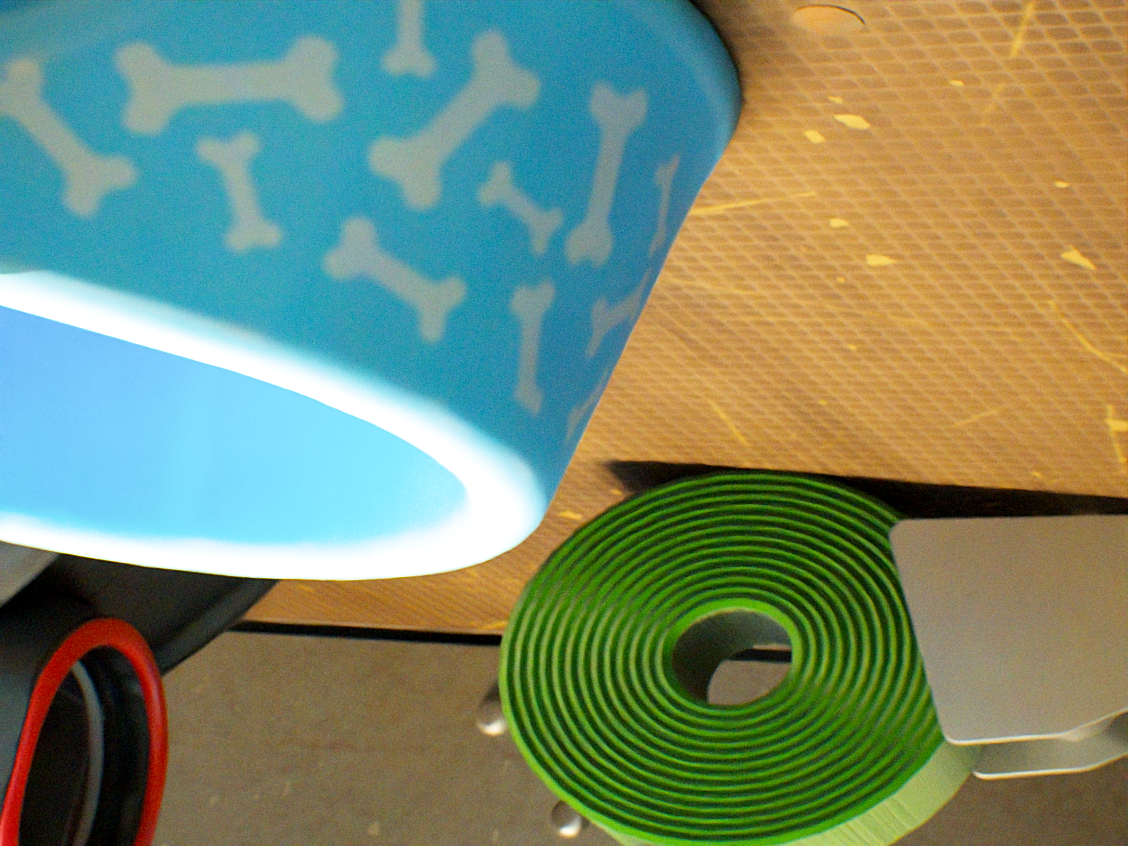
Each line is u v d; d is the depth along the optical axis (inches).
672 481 28.96
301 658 38.45
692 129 19.78
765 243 23.12
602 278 19.26
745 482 28.75
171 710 38.98
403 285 17.91
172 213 17.28
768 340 25.24
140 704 29.92
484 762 36.83
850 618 28.00
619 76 18.85
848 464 28.19
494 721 36.80
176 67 17.33
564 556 28.98
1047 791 33.78
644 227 19.60
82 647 28.14
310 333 17.59
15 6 17.01
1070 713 27.15
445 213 18.04
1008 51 19.22
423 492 21.21
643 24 18.91
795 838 27.44
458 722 37.18
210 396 22.62
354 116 17.70
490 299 18.36
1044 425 26.18
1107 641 27.29
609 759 28.15
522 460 19.04
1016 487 28.02
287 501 22.21
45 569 28.40
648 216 19.60
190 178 17.33
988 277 23.04
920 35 19.21
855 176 21.58
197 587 30.58
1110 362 24.39
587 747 28.23
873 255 22.99
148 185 17.24
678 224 20.42
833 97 20.34
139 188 17.22
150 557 22.59
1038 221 21.82
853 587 28.12
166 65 17.31
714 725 27.99
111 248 17.14
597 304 19.31
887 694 27.66
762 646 35.88
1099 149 20.44
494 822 36.48
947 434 26.86
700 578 28.54
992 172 21.11
